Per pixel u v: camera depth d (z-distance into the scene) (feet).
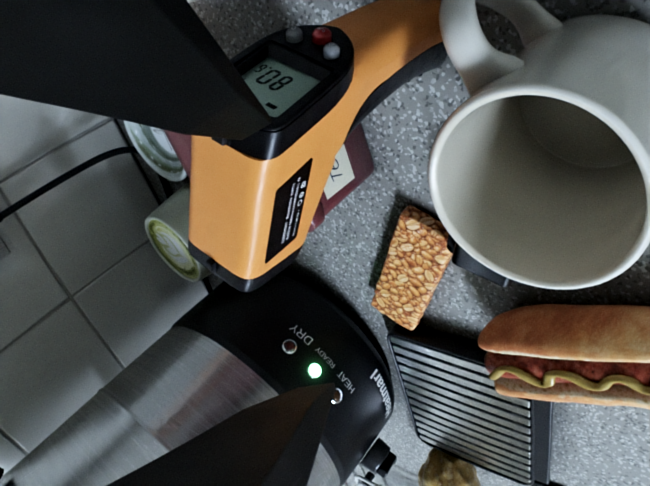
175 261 1.592
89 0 0.199
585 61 0.465
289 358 1.312
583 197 0.671
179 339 1.387
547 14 0.593
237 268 0.577
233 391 1.232
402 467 2.015
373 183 1.097
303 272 1.547
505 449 1.316
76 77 0.249
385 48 0.582
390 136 0.984
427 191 1.009
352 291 1.429
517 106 0.740
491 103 0.639
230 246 0.563
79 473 1.059
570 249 0.588
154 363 1.325
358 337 1.425
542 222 0.649
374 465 1.507
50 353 1.680
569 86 0.419
